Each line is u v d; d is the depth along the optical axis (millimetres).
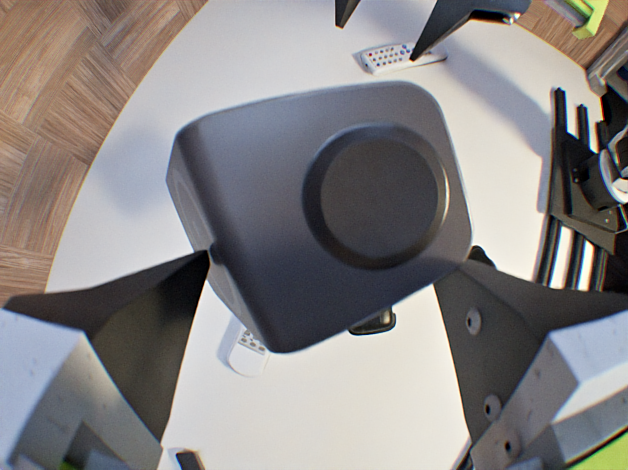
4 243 300
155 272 73
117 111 465
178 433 370
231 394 381
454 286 76
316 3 502
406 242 69
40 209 367
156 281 66
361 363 384
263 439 367
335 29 485
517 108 444
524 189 417
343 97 64
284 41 483
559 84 456
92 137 432
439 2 101
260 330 81
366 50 472
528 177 420
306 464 358
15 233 321
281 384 382
